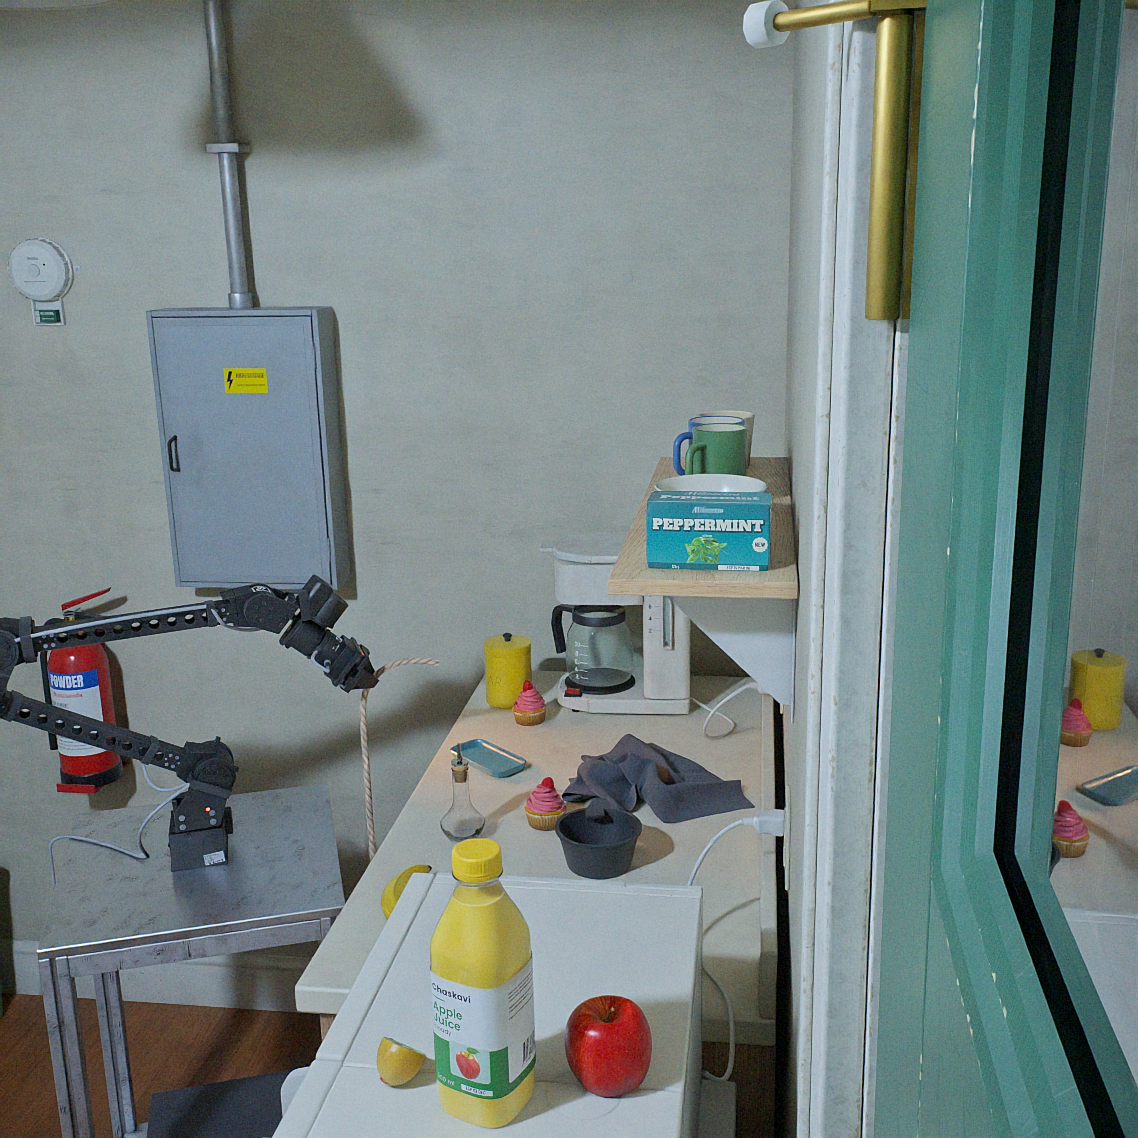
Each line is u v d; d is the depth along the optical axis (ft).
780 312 8.219
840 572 1.458
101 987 7.853
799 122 6.027
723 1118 4.786
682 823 6.648
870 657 1.478
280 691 9.474
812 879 1.773
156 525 9.273
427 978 4.206
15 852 10.199
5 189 8.784
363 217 8.464
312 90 8.299
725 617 4.979
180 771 6.916
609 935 4.427
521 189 8.262
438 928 3.449
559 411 8.605
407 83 8.198
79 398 9.104
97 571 9.441
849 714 1.500
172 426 8.713
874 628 1.468
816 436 1.619
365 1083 3.708
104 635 6.609
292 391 8.519
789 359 7.303
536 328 8.482
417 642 9.205
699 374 8.400
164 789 6.857
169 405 8.676
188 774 6.935
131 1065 9.562
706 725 7.498
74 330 8.976
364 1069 3.769
